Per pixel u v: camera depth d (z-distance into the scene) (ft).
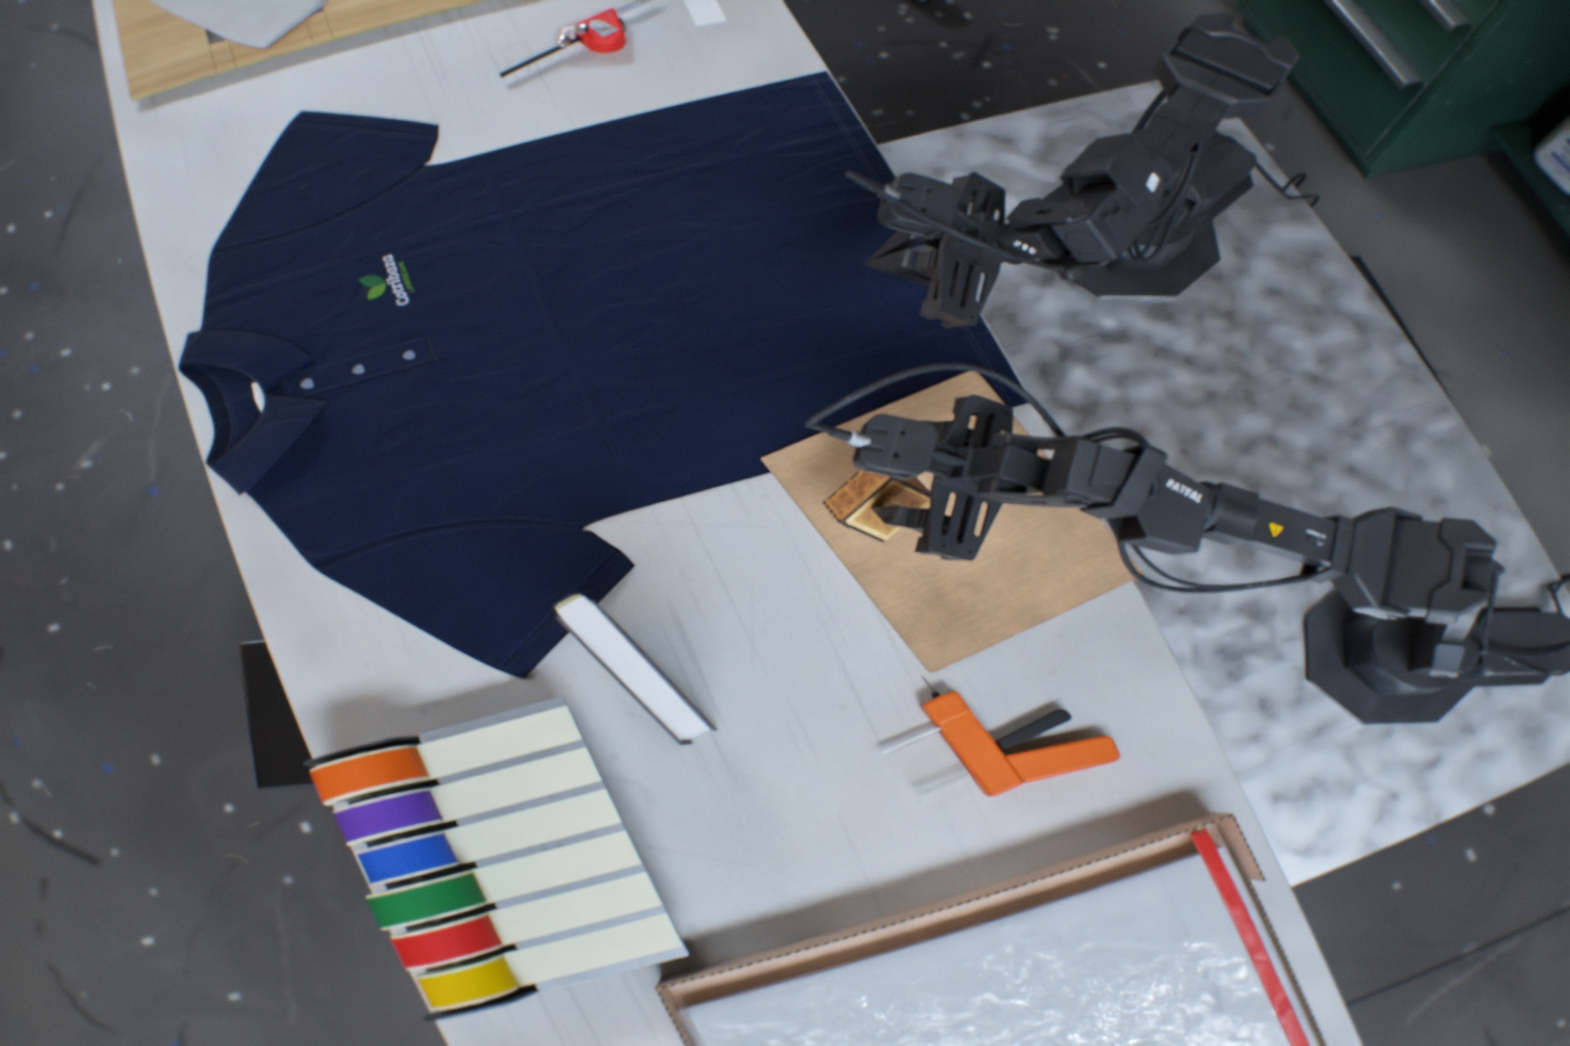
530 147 4.273
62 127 7.620
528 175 4.235
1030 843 3.635
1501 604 4.475
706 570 3.862
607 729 3.724
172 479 6.918
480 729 3.525
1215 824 3.641
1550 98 6.782
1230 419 4.672
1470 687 4.355
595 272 4.124
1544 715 4.352
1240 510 3.021
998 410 3.270
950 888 3.597
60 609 6.695
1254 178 4.979
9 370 7.109
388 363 4.030
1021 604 3.826
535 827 3.449
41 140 7.592
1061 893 3.583
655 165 4.245
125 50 4.369
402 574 3.838
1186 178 3.400
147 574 6.759
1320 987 3.500
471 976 3.193
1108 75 7.739
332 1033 6.060
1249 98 3.372
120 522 6.843
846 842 3.635
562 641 3.797
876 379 4.026
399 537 3.868
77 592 6.724
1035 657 3.794
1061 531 3.884
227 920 6.224
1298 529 3.096
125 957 6.144
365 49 4.414
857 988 3.427
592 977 3.330
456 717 3.728
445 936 3.208
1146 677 3.778
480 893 3.348
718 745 3.714
